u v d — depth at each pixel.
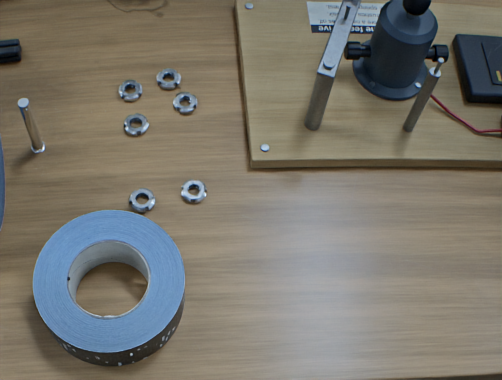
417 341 0.735
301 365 0.727
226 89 0.803
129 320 0.682
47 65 0.808
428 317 0.742
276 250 0.756
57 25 0.823
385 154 0.767
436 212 0.771
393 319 0.740
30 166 0.775
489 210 0.774
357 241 0.760
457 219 0.770
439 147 0.771
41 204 0.764
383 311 0.742
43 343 0.728
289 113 0.776
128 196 0.768
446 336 0.737
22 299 0.738
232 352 0.729
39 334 0.730
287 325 0.737
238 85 0.805
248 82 0.785
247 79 0.786
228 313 0.739
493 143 0.775
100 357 0.693
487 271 0.756
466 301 0.747
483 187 0.780
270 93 0.782
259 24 0.806
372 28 0.809
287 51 0.797
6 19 0.825
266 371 0.725
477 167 0.786
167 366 0.724
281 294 0.744
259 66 0.791
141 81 0.804
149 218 0.762
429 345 0.735
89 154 0.780
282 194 0.772
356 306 0.743
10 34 0.819
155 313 0.685
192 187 0.772
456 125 0.779
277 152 0.764
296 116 0.775
